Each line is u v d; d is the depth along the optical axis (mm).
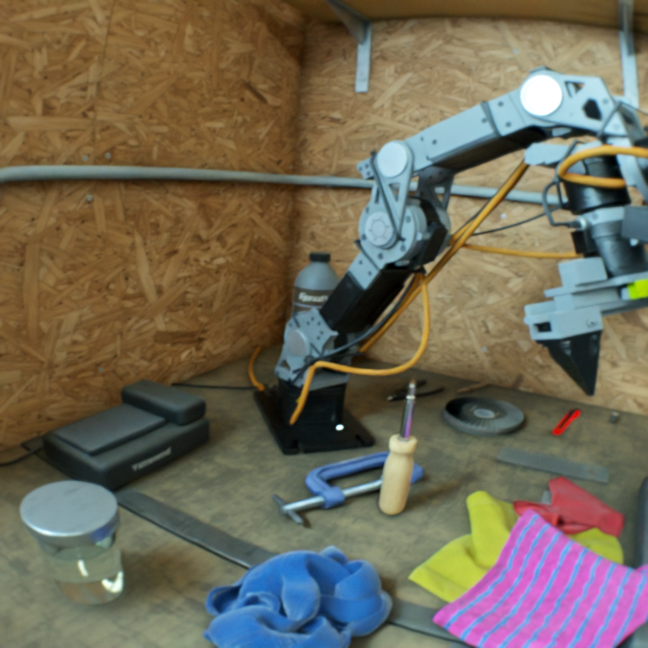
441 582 427
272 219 1045
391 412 825
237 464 642
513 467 654
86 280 692
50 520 339
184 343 900
